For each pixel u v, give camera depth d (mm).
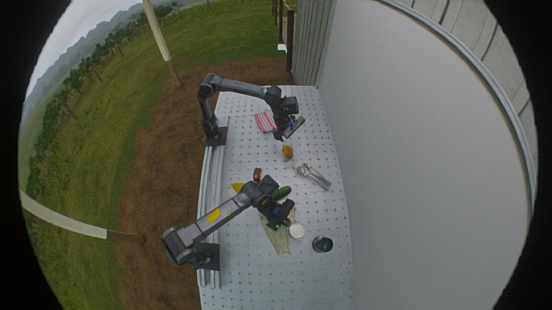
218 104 1116
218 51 3019
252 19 4332
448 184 217
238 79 2449
